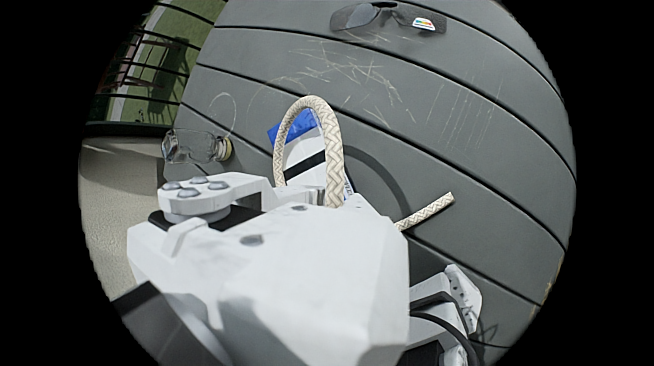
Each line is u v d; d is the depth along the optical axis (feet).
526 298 0.477
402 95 0.626
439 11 0.541
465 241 0.575
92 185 0.819
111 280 0.494
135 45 2.812
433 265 0.617
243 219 0.180
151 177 1.412
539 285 0.432
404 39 0.603
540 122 0.439
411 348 0.301
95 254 0.494
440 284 0.451
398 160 0.646
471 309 0.518
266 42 0.812
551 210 0.433
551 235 0.433
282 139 0.651
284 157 0.701
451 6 0.513
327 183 0.354
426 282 0.508
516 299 0.481
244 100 0.867
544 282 0.418
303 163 0.674
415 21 0.545
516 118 0.485
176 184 0.165
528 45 0.392
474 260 0.562
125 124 1.641
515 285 0.491
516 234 0.501
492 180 0.534
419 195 0.627
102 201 0.822
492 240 0.538
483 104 0.527
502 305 0.507
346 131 0.704
